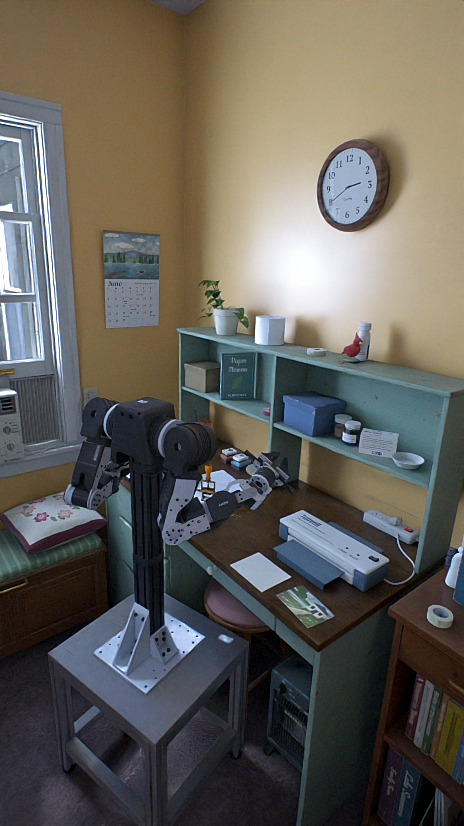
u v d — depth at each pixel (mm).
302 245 1712
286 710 1609
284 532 1442
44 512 1897
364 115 1433
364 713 1355
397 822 1284
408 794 1236
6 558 1806
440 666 1062
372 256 1490
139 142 2048
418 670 1114
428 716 1161
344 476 1733
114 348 2224
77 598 1948
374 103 1401
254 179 1852
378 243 1466
